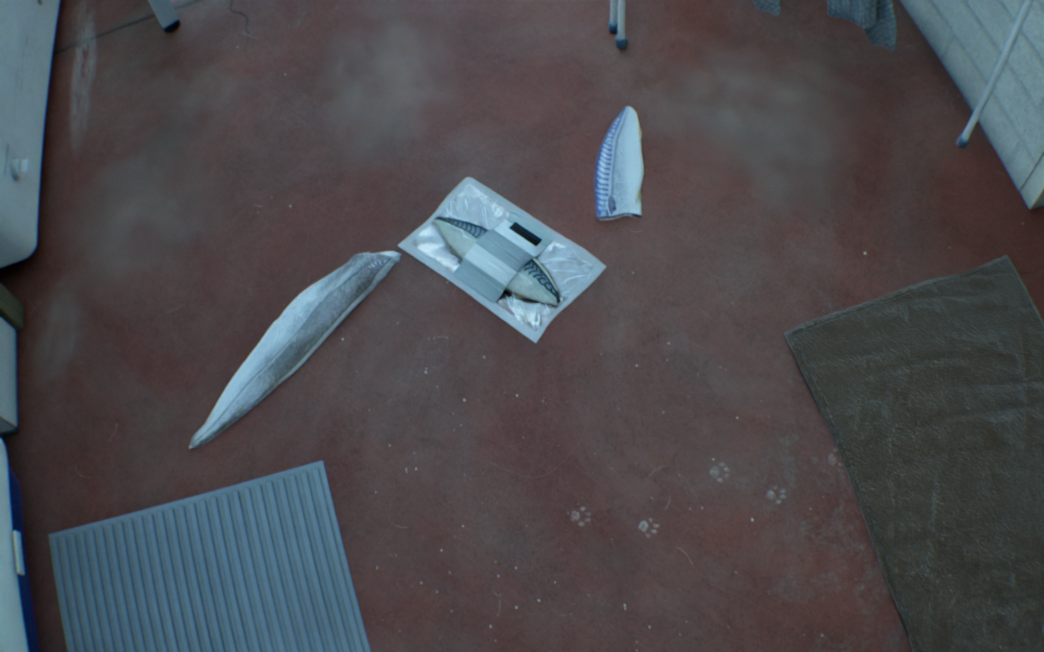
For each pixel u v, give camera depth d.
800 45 1.380
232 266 1.269
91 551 1.090
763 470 1.088
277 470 1.131
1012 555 0.999
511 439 1.130
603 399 1.144
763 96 1.337
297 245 1.275
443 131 1.345
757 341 1.163
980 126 1.294
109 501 1.124
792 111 1.322
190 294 1.254
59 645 1.036
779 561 1.037
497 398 1.155
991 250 1.197
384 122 1.361
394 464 1.125
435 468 1.120
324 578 1.062
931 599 0.985
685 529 1.064
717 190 1.268
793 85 1.344
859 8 1.106
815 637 0.992
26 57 1.332
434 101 1.372
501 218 1.271
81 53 1.501
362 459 1.131
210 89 1.423
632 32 1.409
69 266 1.293
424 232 1.269
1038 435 1.062
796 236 1.227
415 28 1.444
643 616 1.022
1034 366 1.104
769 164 1.282
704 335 1.173
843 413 1.099
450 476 1.114
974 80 1.272
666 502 1.081
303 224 1.290
